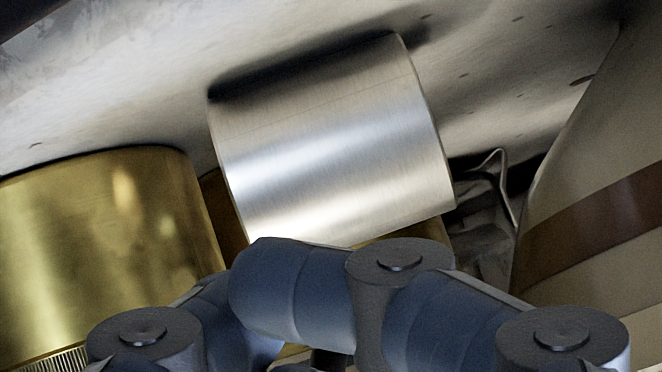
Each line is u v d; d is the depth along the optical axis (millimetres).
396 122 273
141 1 238
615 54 326
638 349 264
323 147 273
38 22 249
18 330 291
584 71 410
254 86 286
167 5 236
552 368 163
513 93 406
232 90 290
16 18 251
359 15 272
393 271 194
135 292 295
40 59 249
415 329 185
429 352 182
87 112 272
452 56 334
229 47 263
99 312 291
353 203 277
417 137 273
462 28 310
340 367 441
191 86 280
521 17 319
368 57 280
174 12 237
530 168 579
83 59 247
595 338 169
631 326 265
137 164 307
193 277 307
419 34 303
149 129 302
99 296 292
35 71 251
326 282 198
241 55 271
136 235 300
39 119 265
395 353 188
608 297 276
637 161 280
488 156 495
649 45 305
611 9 342
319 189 274
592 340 169
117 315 212
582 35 360
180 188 316
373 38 293
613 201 283
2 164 287
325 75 280
